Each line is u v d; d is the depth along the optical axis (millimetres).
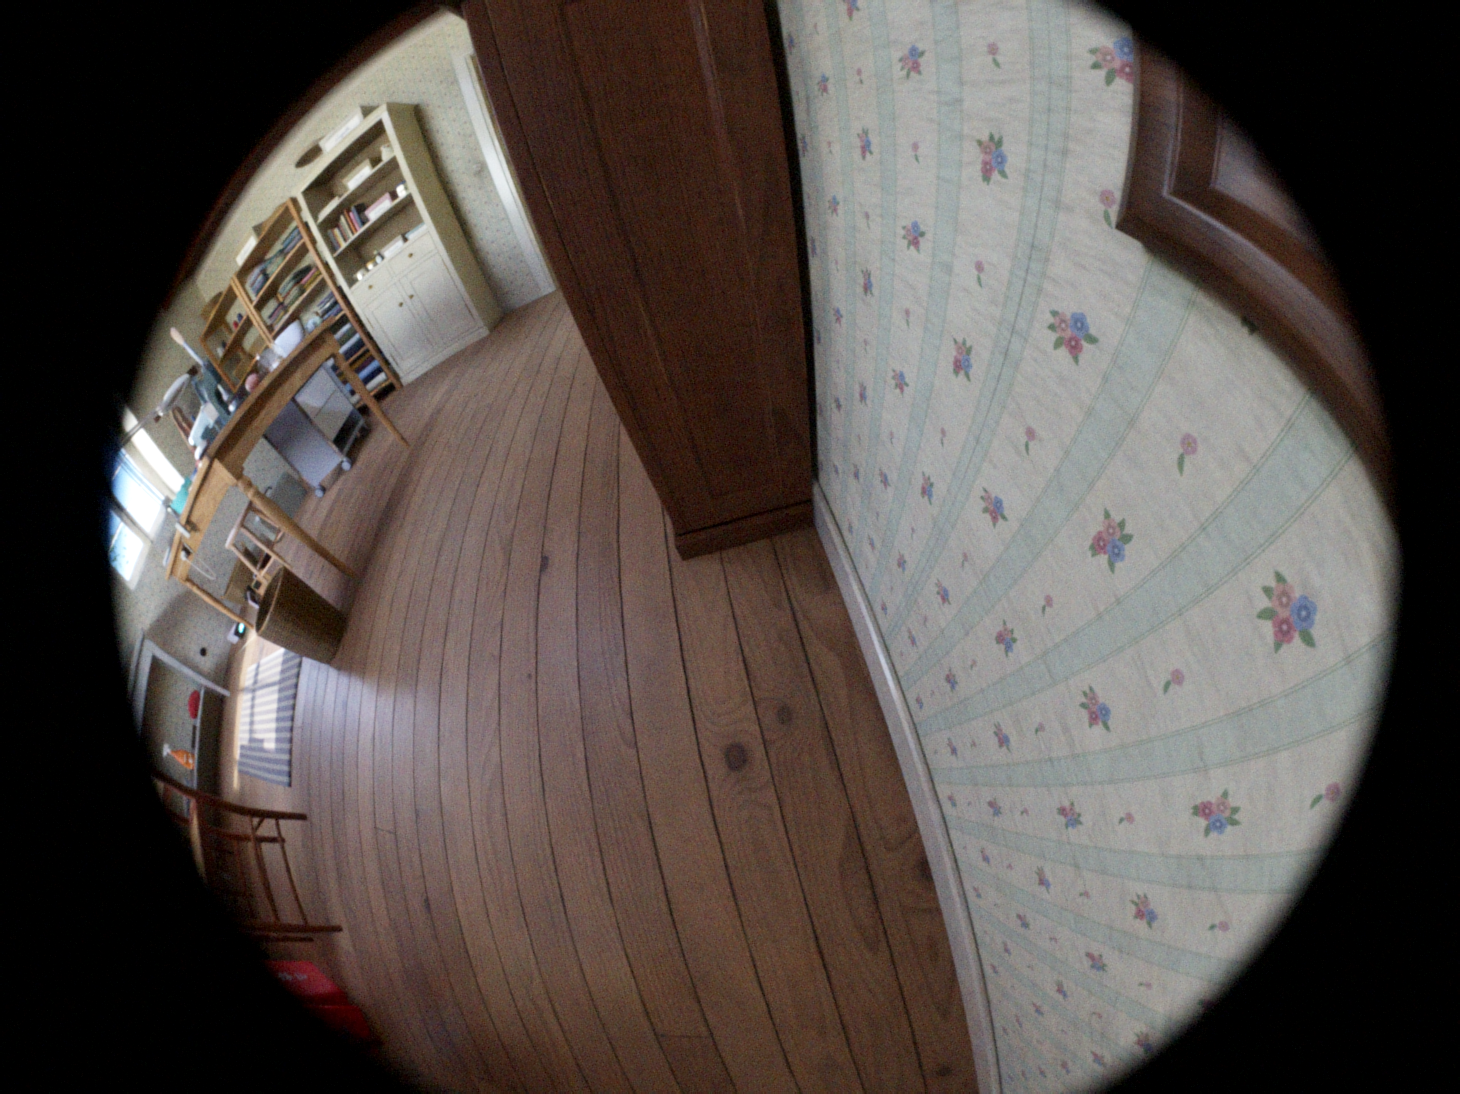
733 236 313
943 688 343
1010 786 225
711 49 131
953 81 69
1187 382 62
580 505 876
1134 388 86
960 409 211
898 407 296
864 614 548
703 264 334
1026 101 51
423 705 636
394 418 1584
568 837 488
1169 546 87
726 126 206
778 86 196
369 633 766
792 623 658
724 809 506
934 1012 251
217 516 888
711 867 455
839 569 639
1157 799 84
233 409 338
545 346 1493
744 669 625
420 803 508
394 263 1208
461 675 671
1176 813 70
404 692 657
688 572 738
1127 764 109
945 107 86
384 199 860
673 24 102
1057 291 102
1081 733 147
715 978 342
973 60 50
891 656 507
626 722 596
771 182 264
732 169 247
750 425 540
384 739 590
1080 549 140
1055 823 163
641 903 423
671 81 158
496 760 567
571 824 501
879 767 511
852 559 599
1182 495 77
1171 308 56
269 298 765
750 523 707
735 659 636
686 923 403
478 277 1748
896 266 211
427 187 1001
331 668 714
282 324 938
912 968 314
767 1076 204
